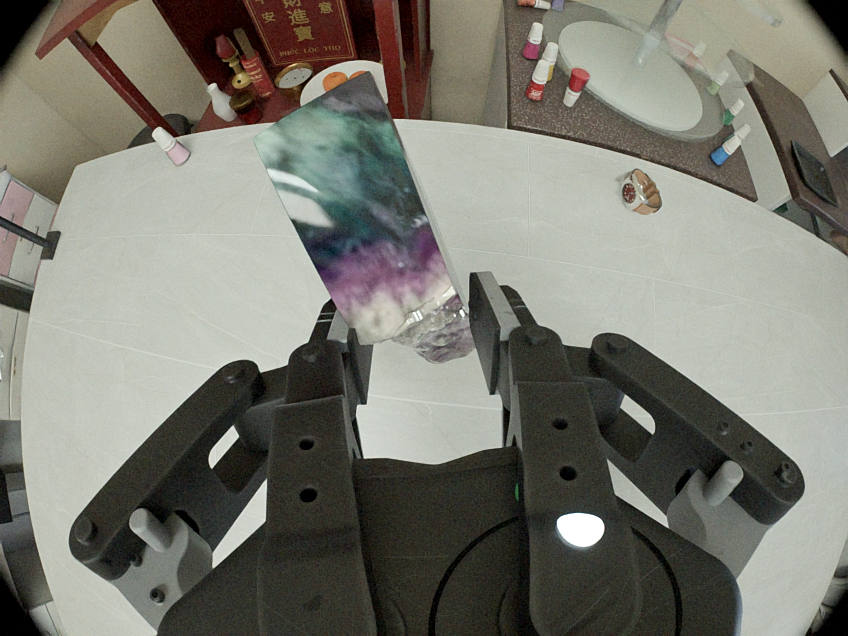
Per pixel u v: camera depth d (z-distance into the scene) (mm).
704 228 380
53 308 376
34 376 354
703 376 345
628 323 358
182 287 374
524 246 375
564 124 467
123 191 409
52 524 302
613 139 463
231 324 365
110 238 394
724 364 347
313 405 54
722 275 368
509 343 76
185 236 387
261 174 400
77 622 254
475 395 348
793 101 454
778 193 458
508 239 377
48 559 282
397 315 85
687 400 55
